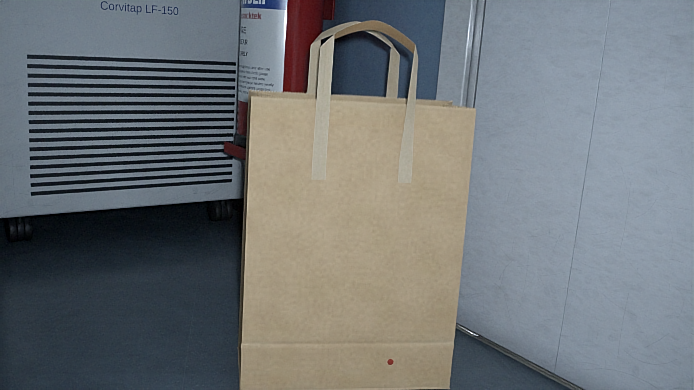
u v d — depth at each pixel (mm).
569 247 877
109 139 1295
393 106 792
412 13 1088
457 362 944
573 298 878
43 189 1247
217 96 1402
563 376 899
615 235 822
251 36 1176
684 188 747
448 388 863
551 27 875
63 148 1251
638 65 781
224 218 1537
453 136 805
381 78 1163
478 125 991
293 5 1153
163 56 1319
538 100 900
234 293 1132
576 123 855
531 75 906
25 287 1089
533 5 895
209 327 997
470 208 1016
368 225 806
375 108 789
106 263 1226
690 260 747
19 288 1083
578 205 862
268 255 792
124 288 1117
